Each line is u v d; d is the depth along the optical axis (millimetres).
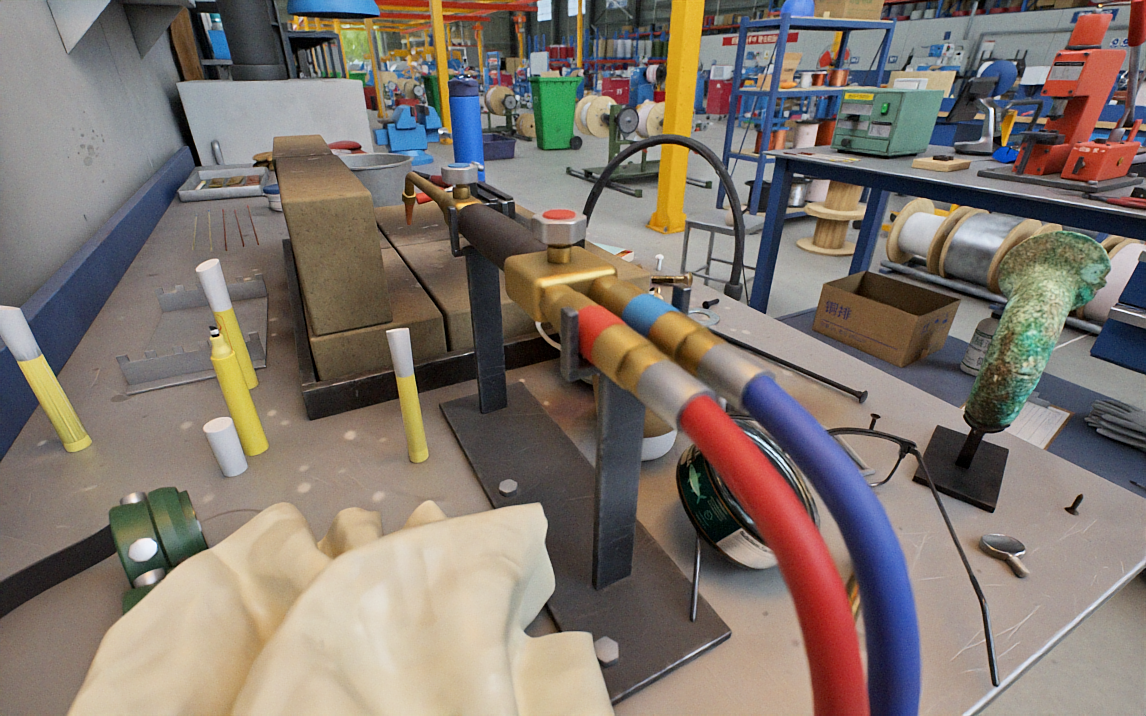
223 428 369
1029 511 353
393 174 936
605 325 206
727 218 2470
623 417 243
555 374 513
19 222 597
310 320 467
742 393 177
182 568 239
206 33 3228
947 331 1914
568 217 252
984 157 1718
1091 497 364
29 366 376
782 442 167
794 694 251
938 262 2963
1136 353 1135
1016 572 308
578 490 364
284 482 381
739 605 292
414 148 1633
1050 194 1221
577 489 365
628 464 259
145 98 1370
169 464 399
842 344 1991
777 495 143
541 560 283
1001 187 1294
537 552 255
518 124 9423
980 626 281
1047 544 329
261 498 367
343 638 192
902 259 3217
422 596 208
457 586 208
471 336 503
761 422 174
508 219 329
